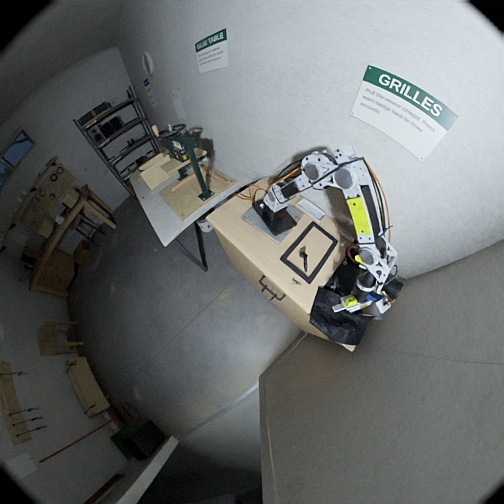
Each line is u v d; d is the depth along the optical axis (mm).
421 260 357
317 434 227
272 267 557
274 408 521
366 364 366
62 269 962
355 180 194
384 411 151
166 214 777
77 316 1049
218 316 1286
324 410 316
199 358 1115
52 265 758
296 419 357
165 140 516
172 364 1059
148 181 802
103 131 766
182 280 1403
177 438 643
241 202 677
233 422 837
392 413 127
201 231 1625
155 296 1320
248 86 331
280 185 448
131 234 1619
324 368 565
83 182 988
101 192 1400
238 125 572
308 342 987
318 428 250
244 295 1369
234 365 1110
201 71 303
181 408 853
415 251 367
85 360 770
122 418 585
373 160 308
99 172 1154
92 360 849
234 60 221
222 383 1027
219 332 1228
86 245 1445
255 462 564
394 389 184
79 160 723
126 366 951
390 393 184
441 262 270
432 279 302
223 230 615
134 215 1757
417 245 347
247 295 1370
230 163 922
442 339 148
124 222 1711
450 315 159
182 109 654
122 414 619
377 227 242
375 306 395
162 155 834
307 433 254
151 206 811
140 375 942
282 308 990
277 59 178
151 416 727
